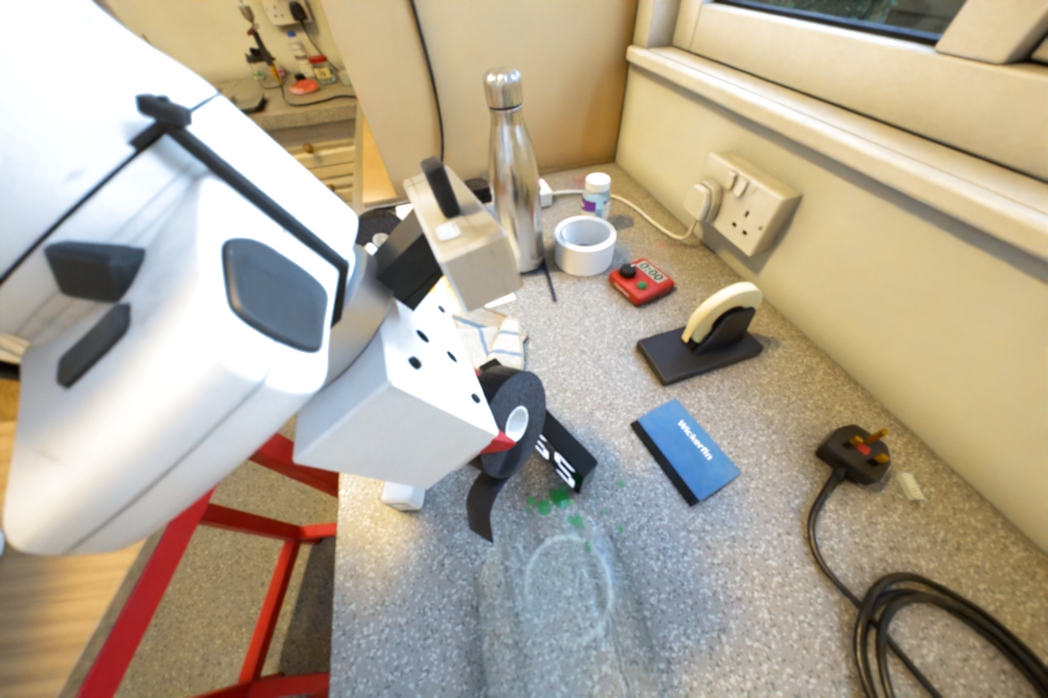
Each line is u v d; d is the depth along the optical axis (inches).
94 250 2.64
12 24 2.41
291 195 3.86
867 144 12.63
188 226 2.82
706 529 12.07
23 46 2.44
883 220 13.16
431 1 19.41
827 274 15.73
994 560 11.27
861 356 15.29
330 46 53.48
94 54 2.74
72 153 2.55
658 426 14.37
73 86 2.58
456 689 9.70
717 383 15.85
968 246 11.17
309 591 40.29
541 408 10.90
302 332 2.93
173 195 2.98
